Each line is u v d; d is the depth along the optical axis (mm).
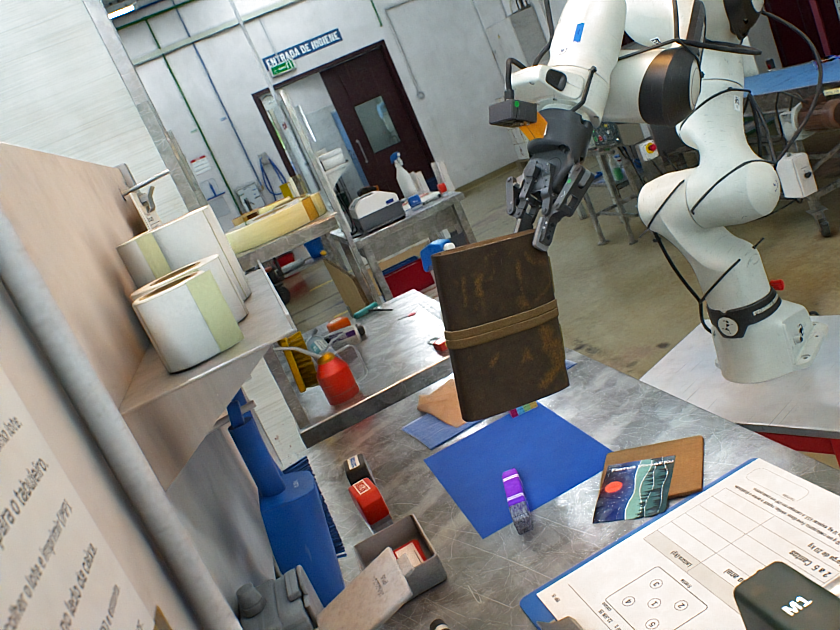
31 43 2909
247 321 686
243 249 1622
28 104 2932
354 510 1179
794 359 1356
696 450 944
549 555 876
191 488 673
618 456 1004
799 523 753
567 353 1416
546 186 935
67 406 457
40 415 407
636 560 800
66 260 630
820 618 503
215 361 580
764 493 816
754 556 736
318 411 1693
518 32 10021
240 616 613
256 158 10245
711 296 1372
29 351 439
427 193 4406
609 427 1095
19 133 2936
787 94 3483
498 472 1104
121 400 585
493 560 911
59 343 448
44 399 425
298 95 13855
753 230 4371
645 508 880
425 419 1392
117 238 938
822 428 1169
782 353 1354
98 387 460
